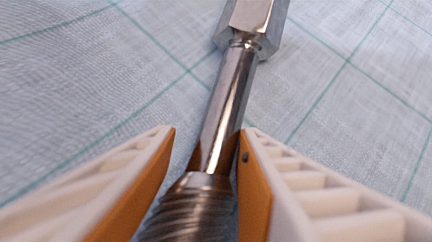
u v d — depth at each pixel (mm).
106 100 95
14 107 92
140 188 50
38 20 107
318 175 55
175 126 95
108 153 59
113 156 58
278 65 121
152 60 107
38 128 89
